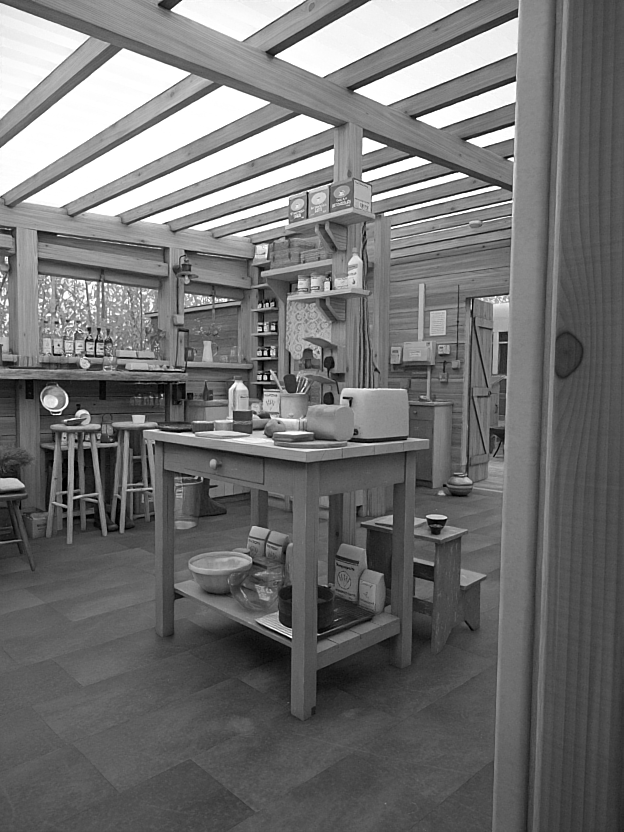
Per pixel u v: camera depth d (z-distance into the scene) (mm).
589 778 297
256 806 1553
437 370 6622
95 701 2050
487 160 3353
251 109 2971
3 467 3982
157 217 5106
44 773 1672
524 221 825
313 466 1919
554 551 306
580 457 295
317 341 2547
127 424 4280
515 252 836
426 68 2593
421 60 2327
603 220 284
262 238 5716
